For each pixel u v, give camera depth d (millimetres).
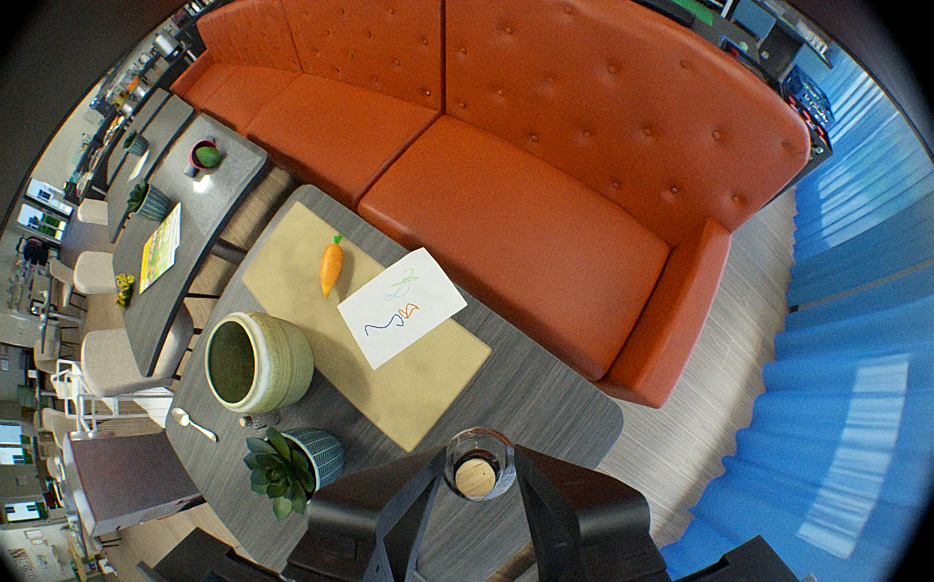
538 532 79
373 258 563
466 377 494
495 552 420
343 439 500
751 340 1042
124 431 1469
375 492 67
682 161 563
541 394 474
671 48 361
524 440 462
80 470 285
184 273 651
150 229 749
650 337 630
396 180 944
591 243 814
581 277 800
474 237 864
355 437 498
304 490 359
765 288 1072
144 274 690
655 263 778
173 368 989
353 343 531
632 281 777
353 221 588
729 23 652
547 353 486
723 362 1056
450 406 490
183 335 973
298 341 471
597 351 755
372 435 496
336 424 508
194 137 822
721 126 413
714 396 1033
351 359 526
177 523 1229
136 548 1201
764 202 442
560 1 425
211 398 557
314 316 553
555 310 791
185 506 699
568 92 639
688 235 710
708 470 955
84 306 2012
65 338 2145
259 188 1627
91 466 338
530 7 477
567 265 811
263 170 693
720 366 1056
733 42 564
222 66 1570
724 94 349
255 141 1151
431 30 692
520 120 824
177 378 1070
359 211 968
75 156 1622
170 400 1316
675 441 1028
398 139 987
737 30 635
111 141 1422
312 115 1097
